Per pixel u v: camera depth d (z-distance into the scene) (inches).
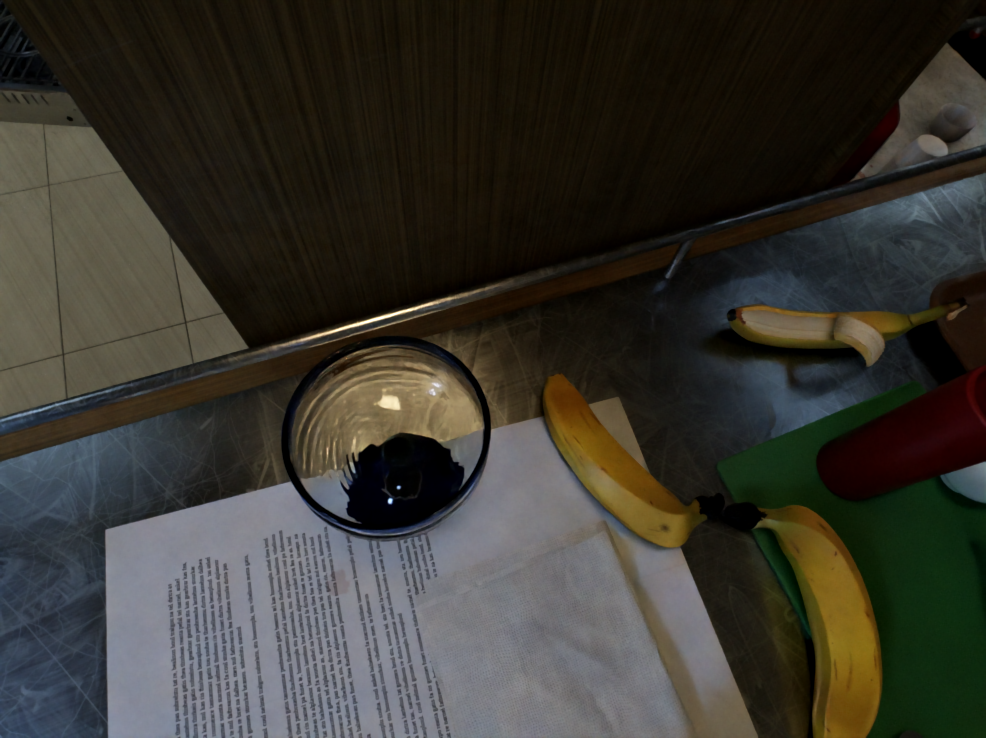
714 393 20.45
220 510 17.12
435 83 12.73
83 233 66.29
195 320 62.91
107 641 15.40
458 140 14.47
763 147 20.10
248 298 16.81
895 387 21.08
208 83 10.85
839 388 21.02
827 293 22.90
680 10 13.50
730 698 16.21
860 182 21.68
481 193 16.60
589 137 16.22
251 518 17.10
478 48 12.36
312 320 19.04
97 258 65.04
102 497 17.00
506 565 17.12
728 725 15.91
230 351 61.63
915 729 16.19
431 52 12.03
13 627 15.36
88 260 64.82
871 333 19.48
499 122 14.45
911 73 19.50
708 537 18.18
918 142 29.05
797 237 24.04
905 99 35.07
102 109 10.54
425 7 11.13
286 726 14.94
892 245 24.35
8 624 15.38
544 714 15.46
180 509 17.06
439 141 14.26
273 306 17.59
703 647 16.72
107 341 60.81
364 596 16.47
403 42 11.60
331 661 15.68
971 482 18.04
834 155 23.00
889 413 16.60
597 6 12.56
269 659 15.57
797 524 17.10
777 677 16.59
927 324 22.69
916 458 15.50
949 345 21.37
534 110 14.54
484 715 15.32
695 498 18.26
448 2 11.21
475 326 20.72
